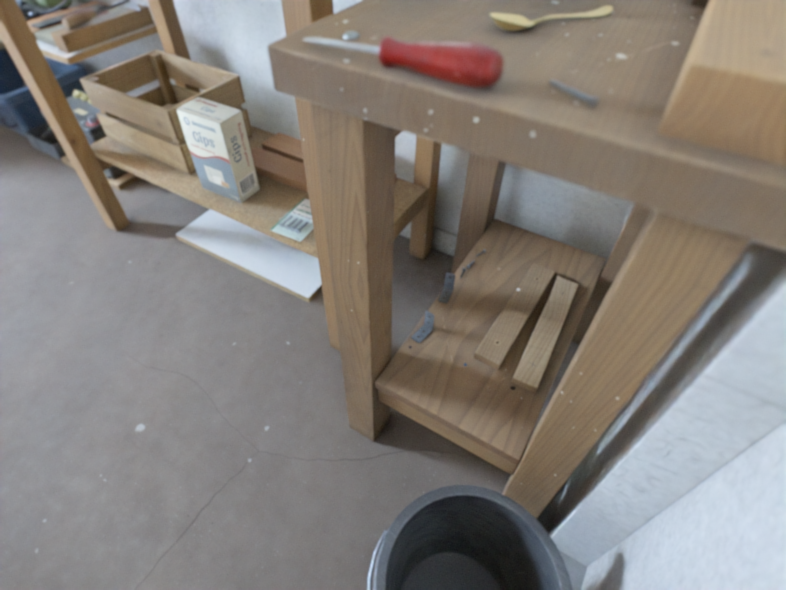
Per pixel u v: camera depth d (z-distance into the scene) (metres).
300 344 1.061
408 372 0.758
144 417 0.935
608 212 0.959
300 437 0.910
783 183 0.257
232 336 1.075
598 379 0.465
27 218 1.358
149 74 1.226
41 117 1.642
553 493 0.658
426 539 0.705
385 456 0.885
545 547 0.584
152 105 1.007
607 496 0.599
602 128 0.297
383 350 0.727
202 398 0.965
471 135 0.339
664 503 0.545
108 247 1.276
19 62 0.986
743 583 0.346
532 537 0.605
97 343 1.057
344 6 0.980
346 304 0.631
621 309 0.396
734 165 0.269
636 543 0.595
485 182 0.921
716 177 0.271
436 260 1.254
